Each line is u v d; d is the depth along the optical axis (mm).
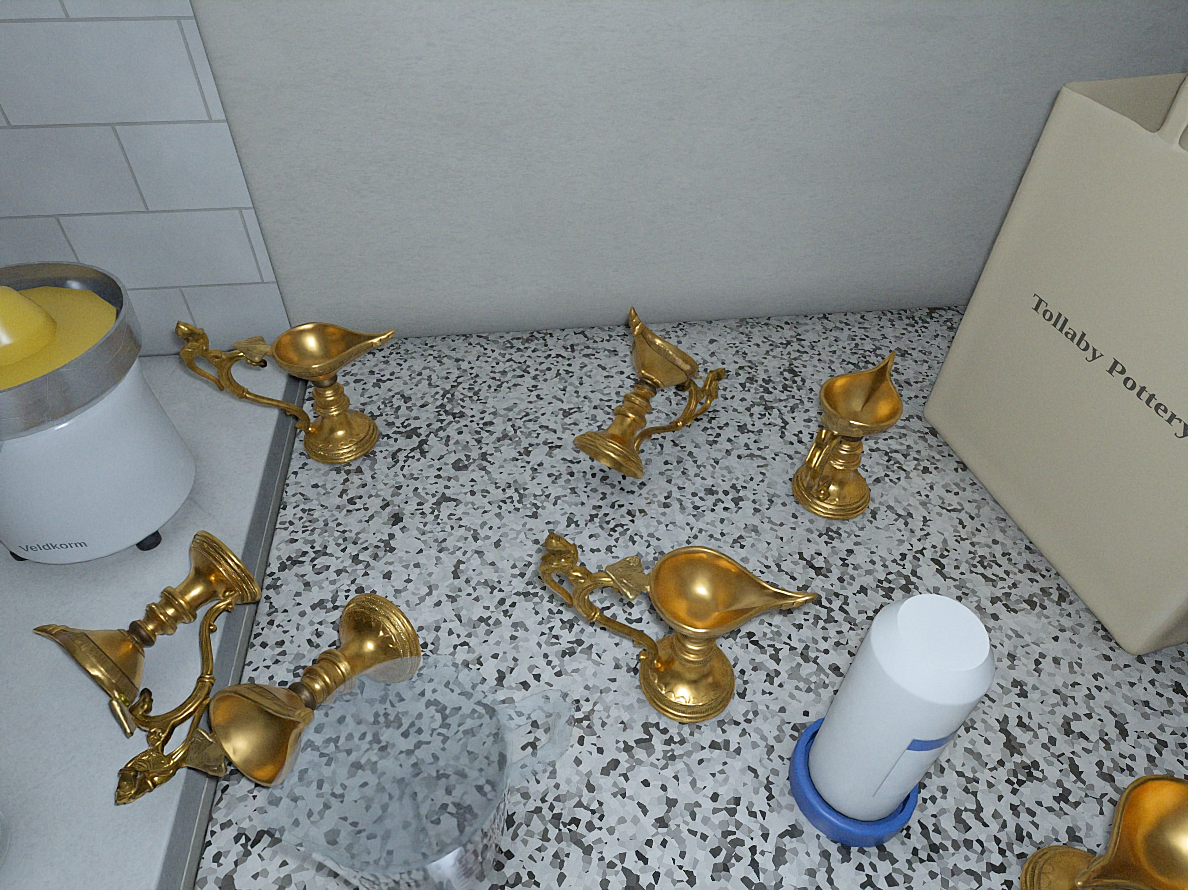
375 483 637
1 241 664
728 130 679
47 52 570
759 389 733
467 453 664
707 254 764
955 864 433
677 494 634
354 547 588
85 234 669
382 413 700
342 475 643
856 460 602
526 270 752
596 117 657
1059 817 453
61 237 668
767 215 742
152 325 739
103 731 486
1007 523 617
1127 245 481
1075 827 449
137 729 487
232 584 519
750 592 450
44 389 467
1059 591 570
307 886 420
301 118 628
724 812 452
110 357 499
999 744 484
